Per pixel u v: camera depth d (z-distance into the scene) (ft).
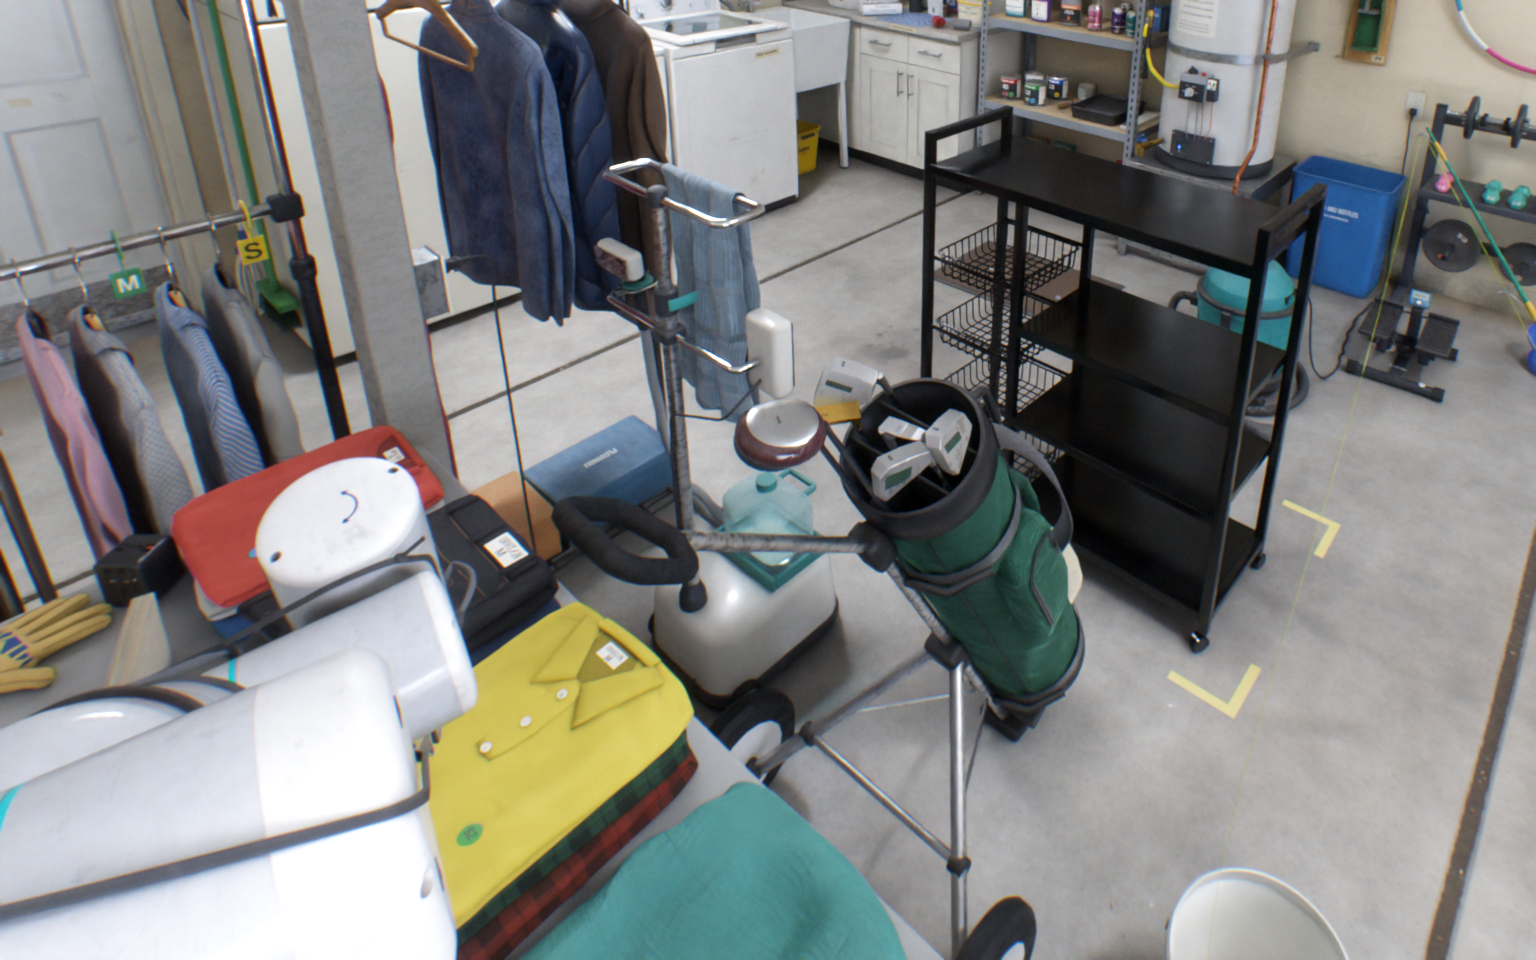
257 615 3.487
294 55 4.443
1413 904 5.072
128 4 9.578
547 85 5.732
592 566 7.325
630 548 7.530
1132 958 4.791
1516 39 11.212
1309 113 13.102
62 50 9.511
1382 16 12.056
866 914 2.661
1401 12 11.994
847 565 7.440
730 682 6.043
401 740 0.895
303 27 4.251
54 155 9.639
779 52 13.889
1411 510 8.269
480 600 3.597
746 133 13.726
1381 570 7.550
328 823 0.805
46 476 8.029
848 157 17.210
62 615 3.764
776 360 5.182
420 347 5.023
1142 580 6.945
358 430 8.872
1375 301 10.966
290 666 1.765
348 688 0.898
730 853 2.846
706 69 12.880
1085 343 6.967
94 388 5.091
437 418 5.190
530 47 5.689
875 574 7.357
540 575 3.758
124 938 0.717
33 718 1.049
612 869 2.971
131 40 9.668
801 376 10.080
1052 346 6.982
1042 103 14.656
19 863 0.727
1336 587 7.360
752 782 3.147
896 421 4.130
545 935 2.775
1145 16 12.819
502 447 8.716
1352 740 6.054
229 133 10.177
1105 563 7.146
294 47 4.412
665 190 5.211
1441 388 9.991
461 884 2.581
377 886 0.812
